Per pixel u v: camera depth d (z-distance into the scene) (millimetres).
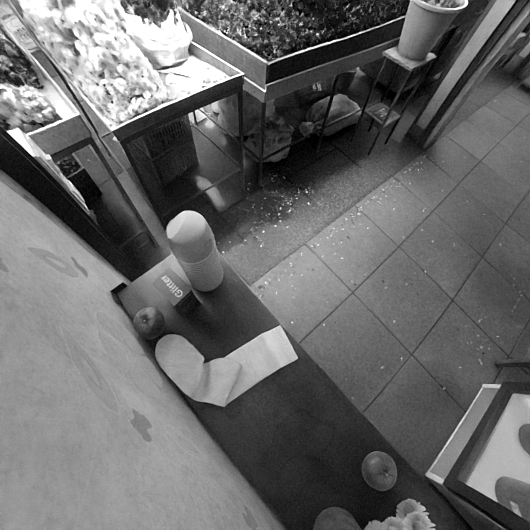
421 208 2025
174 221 367
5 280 197
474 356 1557
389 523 342
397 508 383
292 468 399
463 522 1194
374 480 363
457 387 1470
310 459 407
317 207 1928
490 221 2049
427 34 1371
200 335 480
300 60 1210
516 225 2060
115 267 709
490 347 1589
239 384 448
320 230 1848
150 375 375
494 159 2410
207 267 422
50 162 490
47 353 186
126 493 158
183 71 1185
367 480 370
